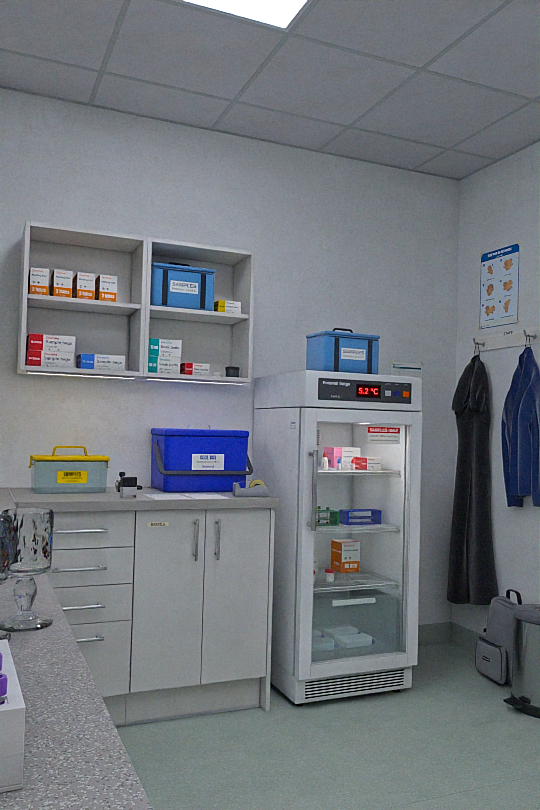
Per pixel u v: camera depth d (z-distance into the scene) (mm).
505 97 3057
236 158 3527
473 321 3912
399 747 2635
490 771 2467
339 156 3760
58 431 3160
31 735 649
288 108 3217
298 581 2952
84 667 834
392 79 2927
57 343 2949
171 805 2190
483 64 2788
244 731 2737
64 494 2841
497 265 3745
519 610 3074
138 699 2783
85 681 789
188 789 2289
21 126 3123
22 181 3120
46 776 575
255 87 3027
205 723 2801
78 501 2606
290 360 3624
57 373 2941
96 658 2659
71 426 3183
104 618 2673
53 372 2935
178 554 2793
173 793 2261
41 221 3149
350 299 3772
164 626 2765
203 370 3213
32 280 2919
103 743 637
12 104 3110
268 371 3573
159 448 3135
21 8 2495
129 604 2712
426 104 3142
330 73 2891
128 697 2768
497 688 3275
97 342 3205
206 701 2894
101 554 2673
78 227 3213
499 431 3684
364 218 3816
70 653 883
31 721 680
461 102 3114
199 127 3443
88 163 3236
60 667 832
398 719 2891
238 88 3040
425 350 3957
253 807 2191
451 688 3259
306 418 2953
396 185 3902
